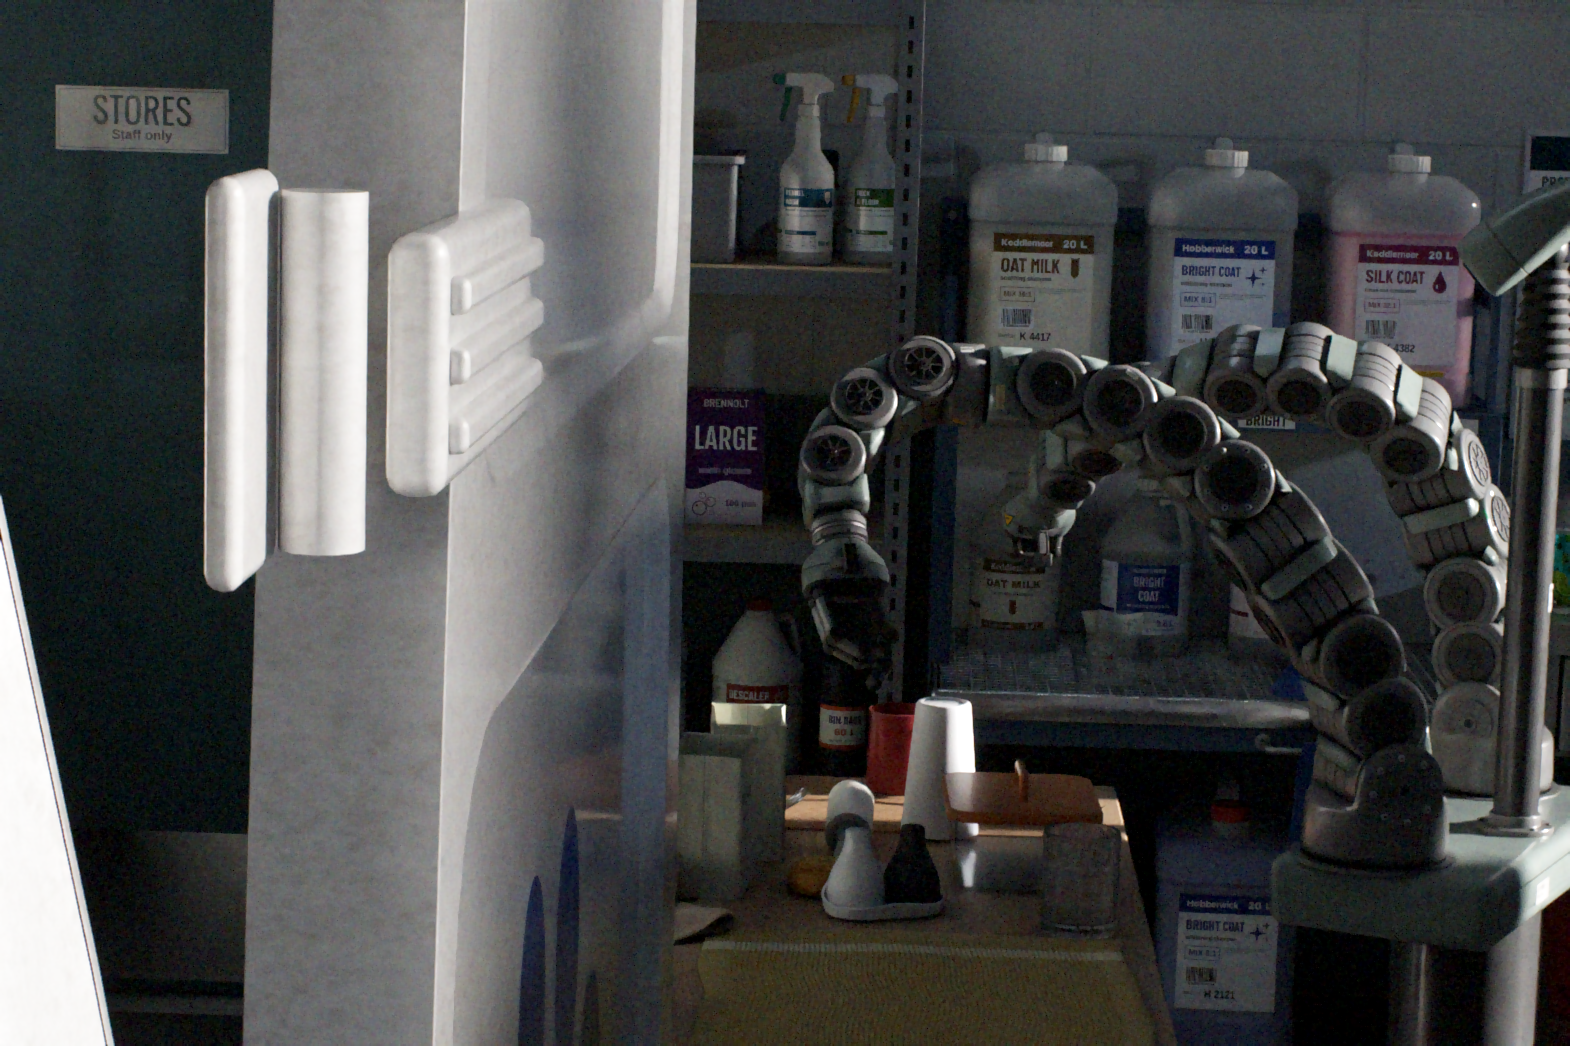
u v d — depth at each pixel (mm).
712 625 6170
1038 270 5715
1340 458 6036
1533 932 4149
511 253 1004
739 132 6044
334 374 888
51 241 6216
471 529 1055
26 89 6178
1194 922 5768
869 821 3945
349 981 1016
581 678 1480
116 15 6154
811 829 4072
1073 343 5732
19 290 6230
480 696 1088
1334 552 3908
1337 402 4248
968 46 6008
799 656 5958
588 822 1528
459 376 917
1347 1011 6060
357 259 888
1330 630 3909
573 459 1321
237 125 6174
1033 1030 3292
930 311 6076
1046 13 5995
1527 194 4042
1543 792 4356
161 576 6296
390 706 1014
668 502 1747
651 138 1643
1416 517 4329
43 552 6297
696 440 5776
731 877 3751
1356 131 6005
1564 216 3974
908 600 6150
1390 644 3919
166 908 6383
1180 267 5710
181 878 6374
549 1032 1407
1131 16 5991
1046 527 4567
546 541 1245
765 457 6123
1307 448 6036
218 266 849
